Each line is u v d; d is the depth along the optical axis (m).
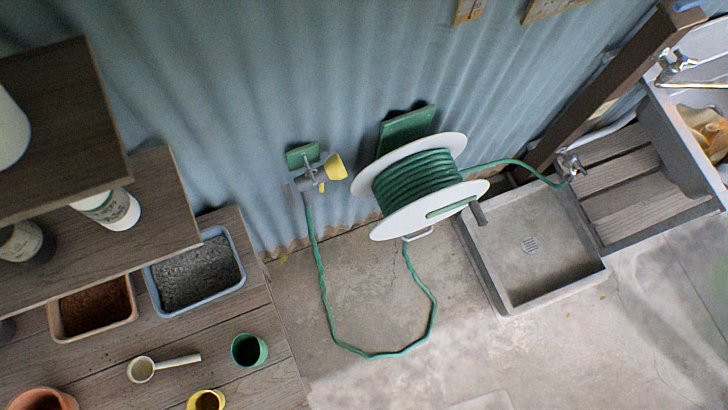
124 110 0.851
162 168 0.927
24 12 0.603
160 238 0.891
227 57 0.827
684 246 2.218
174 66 0.782
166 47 0.740
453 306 2.094
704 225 2.250
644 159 2.137
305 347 2.019
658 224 1.691
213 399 1.200
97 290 1.210
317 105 1.088
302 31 0.840
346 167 1.484
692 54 1.543
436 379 2.010
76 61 0.624
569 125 1.717
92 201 0.759
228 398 1.207
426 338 2.036
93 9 0.639
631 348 2.083
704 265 2.198
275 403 1.209
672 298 2.150
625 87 1.468
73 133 0.598
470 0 0.903
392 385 1.996
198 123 0.944
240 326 1.254
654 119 1.587
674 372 2.065
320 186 1.294
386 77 1.066
